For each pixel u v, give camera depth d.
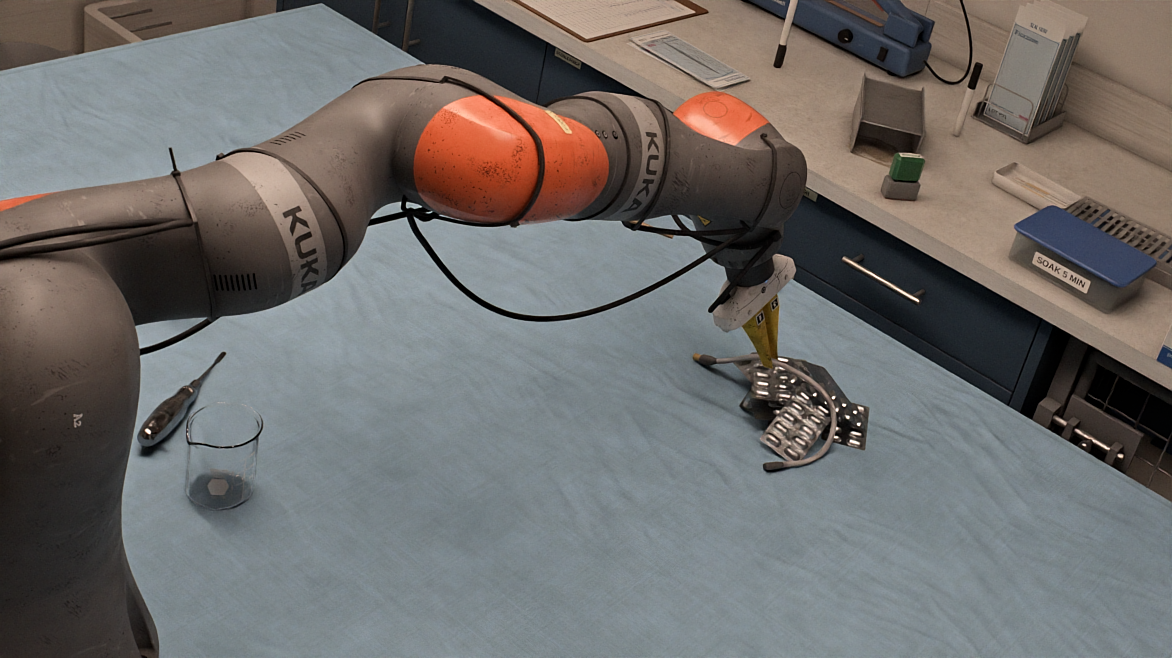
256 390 1.720
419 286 1.973
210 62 2.376
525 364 1.878
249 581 1.472
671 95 2.390
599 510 1.676
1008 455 1.945
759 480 1.785
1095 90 2.613
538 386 1.846
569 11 2.570
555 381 1.862
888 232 2.211
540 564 1.582
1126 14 2.566
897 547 1.737
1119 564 1.802
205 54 2.396
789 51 2.648
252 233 1.224
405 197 1.406
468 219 1.372
